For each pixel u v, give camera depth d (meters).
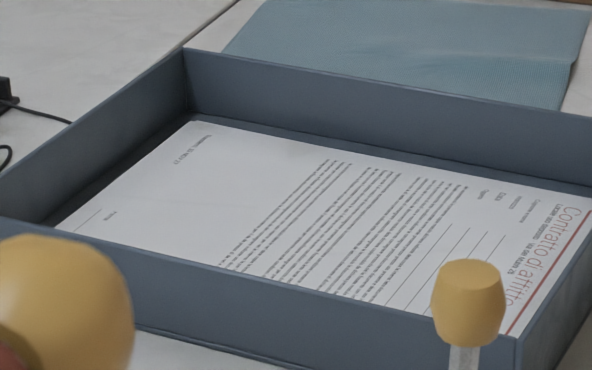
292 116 1.047
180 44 1.208
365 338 0.779
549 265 0.885
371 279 0.877
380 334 0.774
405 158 1.011
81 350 0.306
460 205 0.950
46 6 1.283
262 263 0.895
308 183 0.981
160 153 1.023
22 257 0.309
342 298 0.776
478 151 0.994
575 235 0.914
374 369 0.785
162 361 0.821
